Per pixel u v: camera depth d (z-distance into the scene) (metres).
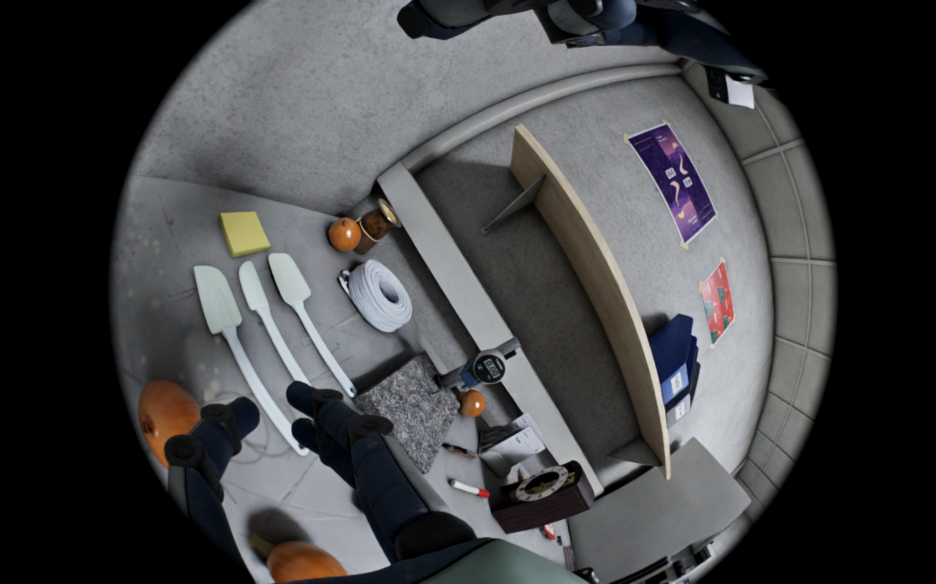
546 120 0.559
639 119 0.504
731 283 0.513
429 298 0.667
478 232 0.628
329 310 0.334
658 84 0.444
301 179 0.392
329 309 0.336
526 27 0.243
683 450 0.523
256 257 0.222
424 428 0.322
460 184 0.618
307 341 0.258
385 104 0.352
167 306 0.065
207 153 0.126
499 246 0.626
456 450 0.399
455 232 0.636
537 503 0.316
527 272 0.625
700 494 0.259
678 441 0.612
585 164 0.564
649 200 0.547
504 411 0.681
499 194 0.609
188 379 0.070
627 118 0.513
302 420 0.081
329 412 0.070
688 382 0.376
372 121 0.379
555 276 0.617
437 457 0.350
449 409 0.429
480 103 0.502
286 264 0.266
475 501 0.333
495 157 0.596
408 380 0.370
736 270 0.501
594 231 0.377
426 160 0.593
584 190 0.576
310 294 0.287
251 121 0.164
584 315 0.618
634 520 0.393
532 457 0.693
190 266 0.106
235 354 0.137
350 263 0.469
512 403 0.675
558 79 0.484
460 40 0.253
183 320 0.084
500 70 0.386
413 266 0.662
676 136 0.482
